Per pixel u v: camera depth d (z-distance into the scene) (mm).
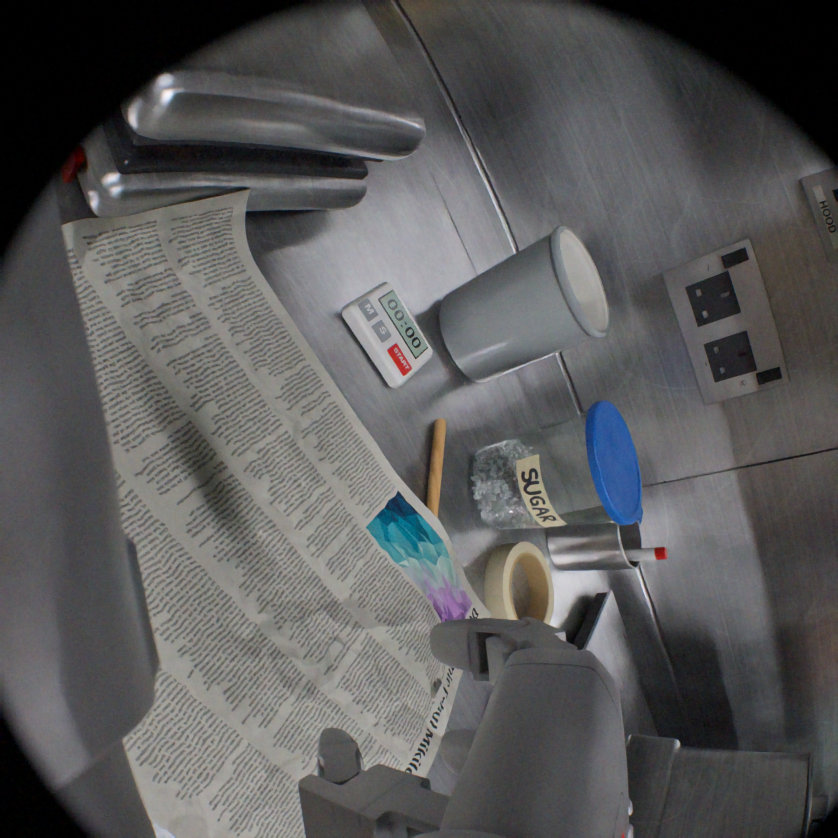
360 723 293
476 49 427
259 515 274
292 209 315
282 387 304
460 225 527
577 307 370
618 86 384
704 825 457
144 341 237
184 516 239
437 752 350
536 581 497
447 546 388
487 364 450
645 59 357
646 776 553
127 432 223
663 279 416
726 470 512
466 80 450
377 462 359
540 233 495
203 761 219
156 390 239
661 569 613
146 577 218
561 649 143
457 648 205
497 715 114
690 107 362
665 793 520
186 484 243
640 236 444
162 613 220
